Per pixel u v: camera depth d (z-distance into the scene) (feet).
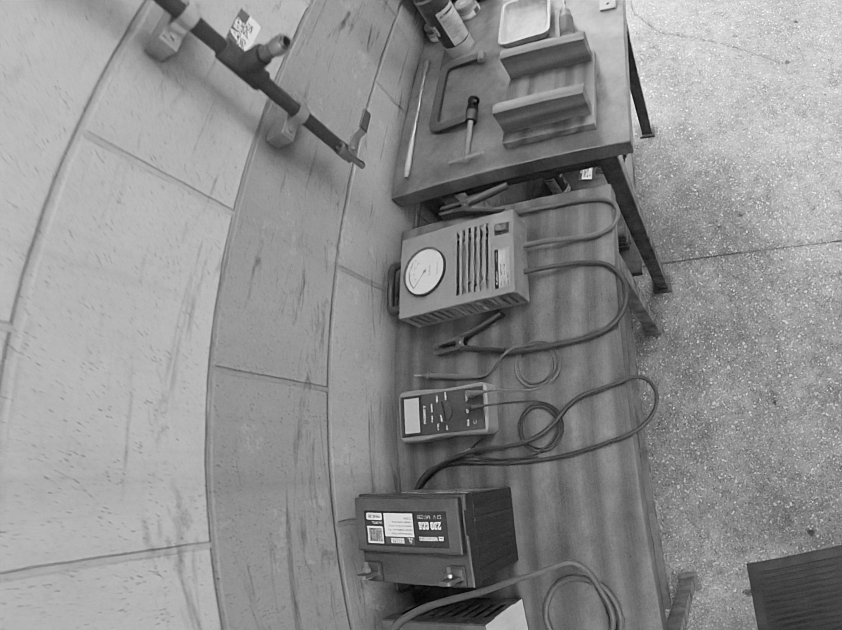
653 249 4.230
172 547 0.822
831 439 5.016
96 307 0.678
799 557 4.743
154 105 0.814
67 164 0.563
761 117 5.857
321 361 1.731
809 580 4.686
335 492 1.681
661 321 5.269
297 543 1.376
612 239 2.488
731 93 5.943
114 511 0.662
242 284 1.281
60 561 0.484
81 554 0.541
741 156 5.721
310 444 1.582
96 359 0.672
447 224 2.513
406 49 2.443
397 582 1.638
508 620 1.869
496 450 2.249
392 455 2.178
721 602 4.644
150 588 0.709
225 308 1.191
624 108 2.486
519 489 2.210
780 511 4.856
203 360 1.074
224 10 1.014
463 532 1.683
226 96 1.117
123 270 0.766
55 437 0.533
